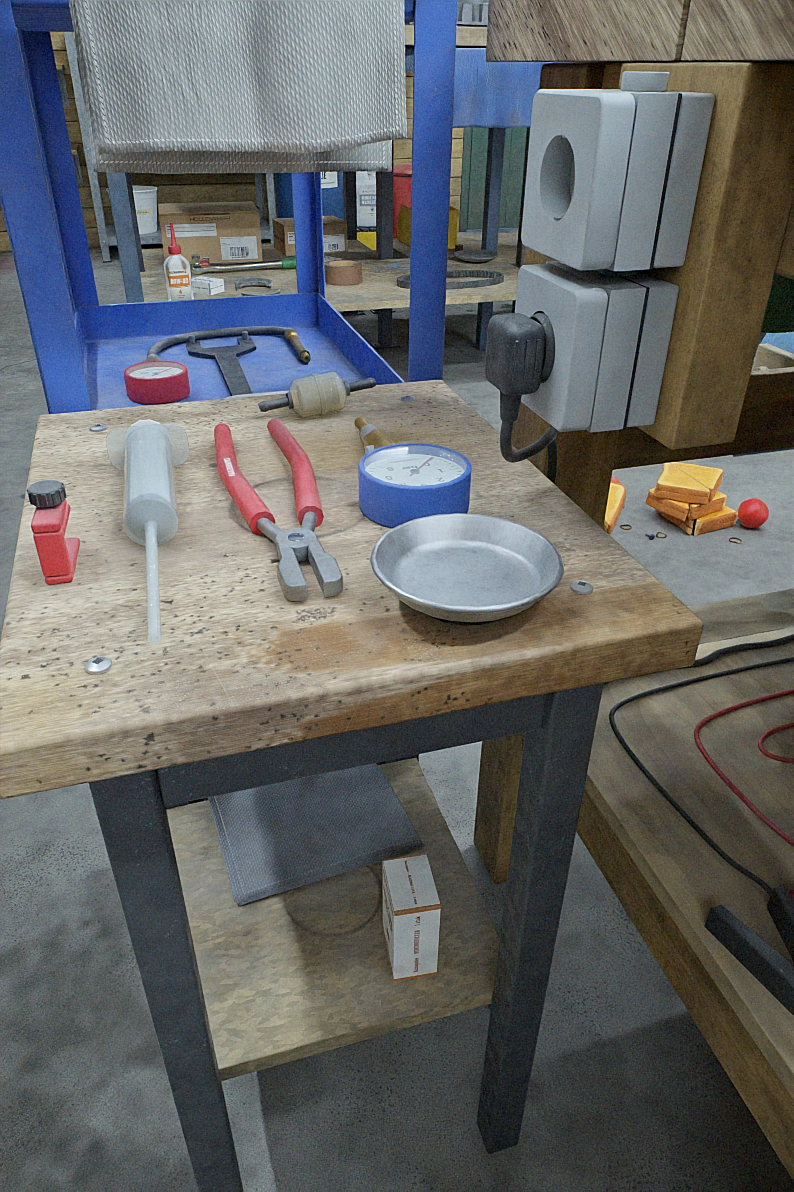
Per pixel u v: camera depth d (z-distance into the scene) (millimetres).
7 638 389
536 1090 778
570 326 424
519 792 519
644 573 443
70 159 980
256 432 609
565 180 435
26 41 911
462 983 653
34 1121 752
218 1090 554
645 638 398
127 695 354
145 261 2686
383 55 504
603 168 381
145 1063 796
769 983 528
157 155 535
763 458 2043
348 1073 790
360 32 494
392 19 496
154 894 437
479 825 988
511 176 4720
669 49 406
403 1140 741
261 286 2250
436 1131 747
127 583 431
